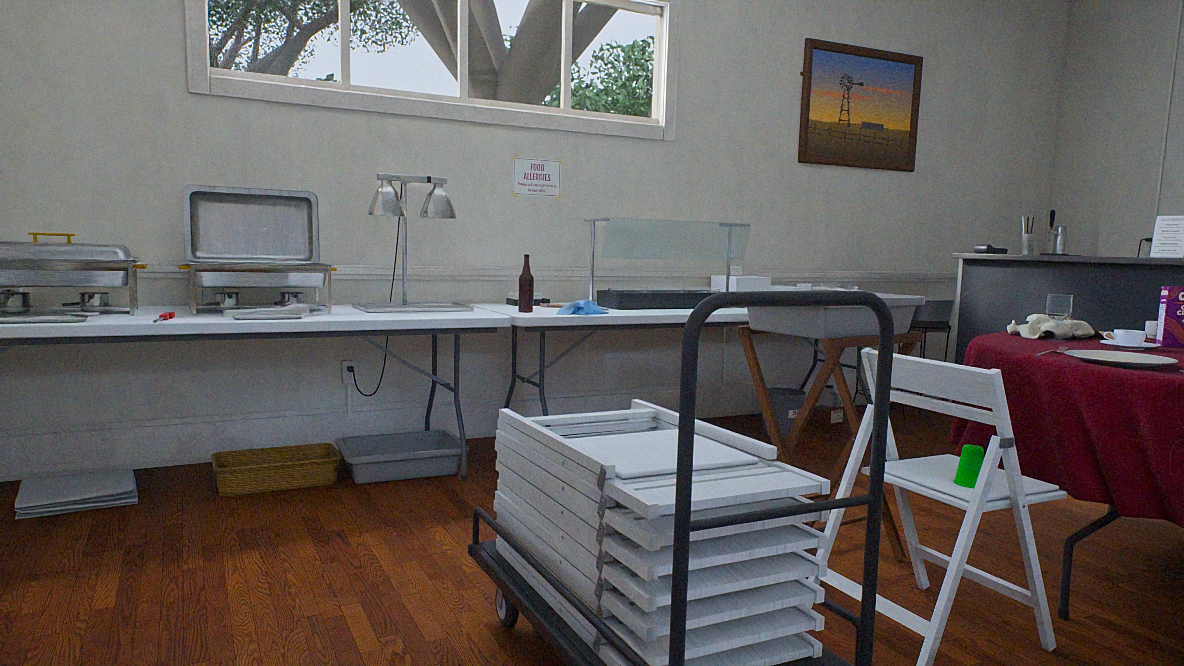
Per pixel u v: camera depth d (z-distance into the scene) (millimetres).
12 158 3409
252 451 3639
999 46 5934
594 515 1727
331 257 4007
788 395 4597
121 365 3661
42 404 3548
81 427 3612
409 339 4226
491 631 2262
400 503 3320
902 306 2752
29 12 3385
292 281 3446
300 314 3235
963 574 2443
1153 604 2596
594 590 1735
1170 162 5623
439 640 2206
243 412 3906
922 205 5775
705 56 4840
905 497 2547
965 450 2234
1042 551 3011
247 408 3912
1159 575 2832
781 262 5269
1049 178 6342
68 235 3196
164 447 3762
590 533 1747
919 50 5595
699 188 4924
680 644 1423
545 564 1972
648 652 1572
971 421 2674
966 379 2122
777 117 5126
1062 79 6270
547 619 1894
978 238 6067
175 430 3774
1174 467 2129
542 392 3900
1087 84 6105
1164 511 2166
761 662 1688
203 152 3711
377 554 2786
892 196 5638
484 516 2252
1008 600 2578
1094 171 6069
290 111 3854
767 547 1663
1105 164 5999
